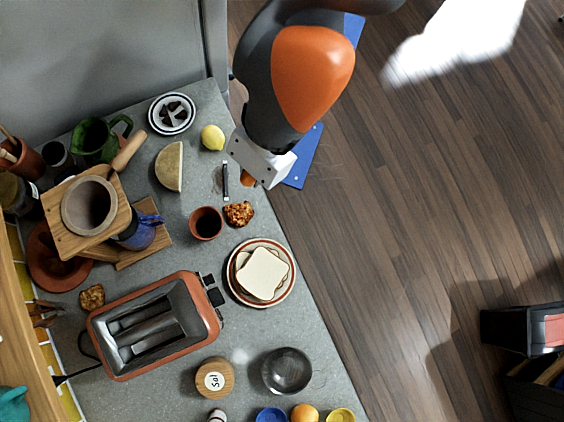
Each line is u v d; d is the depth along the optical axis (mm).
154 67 862
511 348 1539
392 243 1894
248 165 589
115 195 546
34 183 823
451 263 1917
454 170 2063
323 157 1954
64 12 555
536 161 2200
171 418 744
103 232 536
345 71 409
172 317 632
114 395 736
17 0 469
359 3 391
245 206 874
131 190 859
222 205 883
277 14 427
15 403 337
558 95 2421
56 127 877
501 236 2010
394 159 2016
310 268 1801
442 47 2304
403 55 2222
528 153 2203
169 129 892
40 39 580
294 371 807
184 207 869
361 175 1961
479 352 1816
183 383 769
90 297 764
